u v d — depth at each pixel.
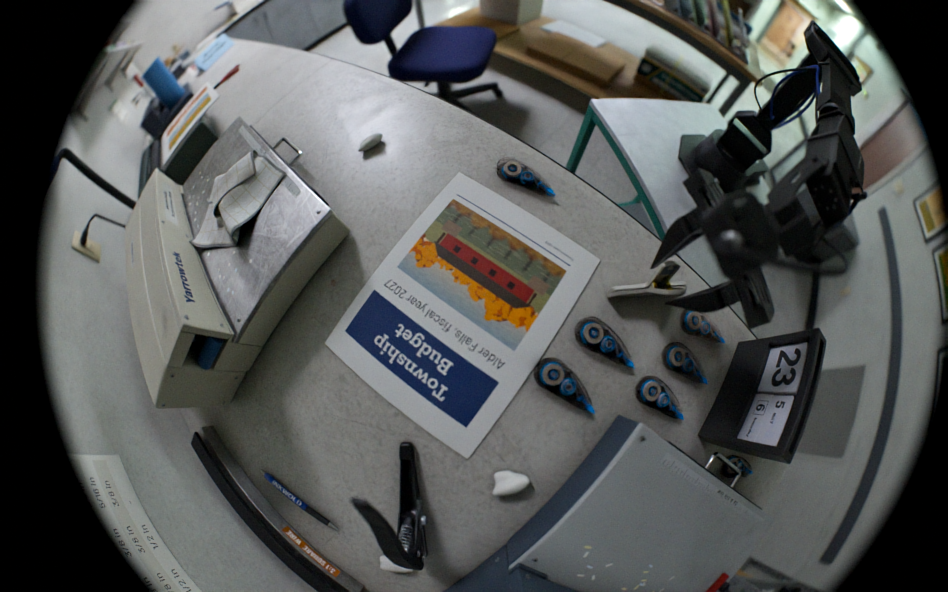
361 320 0.311
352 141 0.380
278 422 0.275
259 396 0.282
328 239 0.304
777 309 1.244
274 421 0.275
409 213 0.347
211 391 0.223
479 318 0.314
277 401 0.283
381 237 0.339
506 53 1.398
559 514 0.218
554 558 0.191
